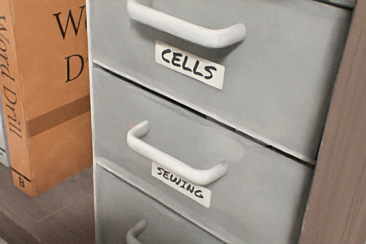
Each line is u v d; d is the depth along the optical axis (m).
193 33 0.261
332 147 0.222
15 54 0.425
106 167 0.402
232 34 0.261
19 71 0.434
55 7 0.437
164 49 0.309
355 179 0.221
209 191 0.331
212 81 0.294
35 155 0.484
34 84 0.451
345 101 0.210
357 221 0.228
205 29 0.258
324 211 0.238
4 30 0.422
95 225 0.446
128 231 0.382
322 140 0.224
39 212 0.488
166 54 0.309
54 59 0.457
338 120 0.215
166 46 0.307
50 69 0.458
